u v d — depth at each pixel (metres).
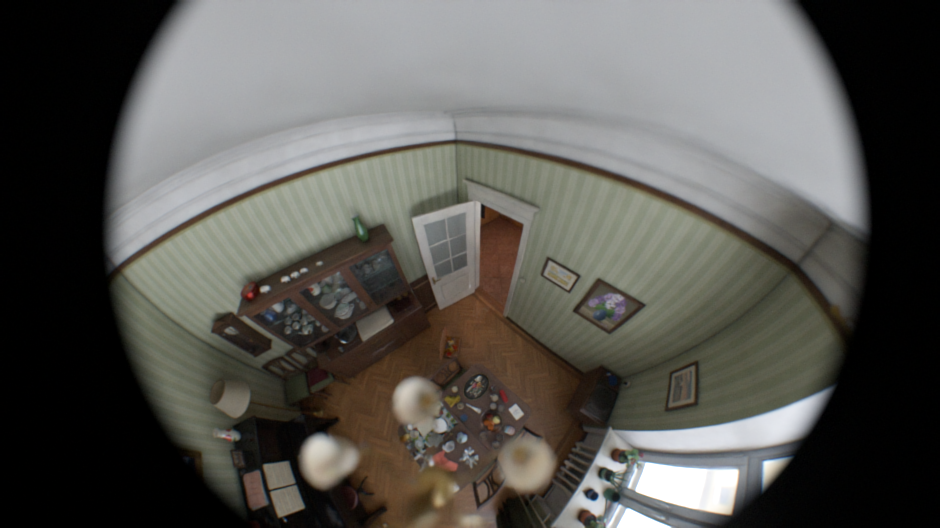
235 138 0.238
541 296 2.011
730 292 0.491
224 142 0.204
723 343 0.456
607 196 1.059
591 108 0.528
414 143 1.648
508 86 0.413
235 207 0.568
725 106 0.094
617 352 1.383
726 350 0.402
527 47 0.168
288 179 0.872
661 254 0.870
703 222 0.602
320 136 0.905
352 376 1.623
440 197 2.259
